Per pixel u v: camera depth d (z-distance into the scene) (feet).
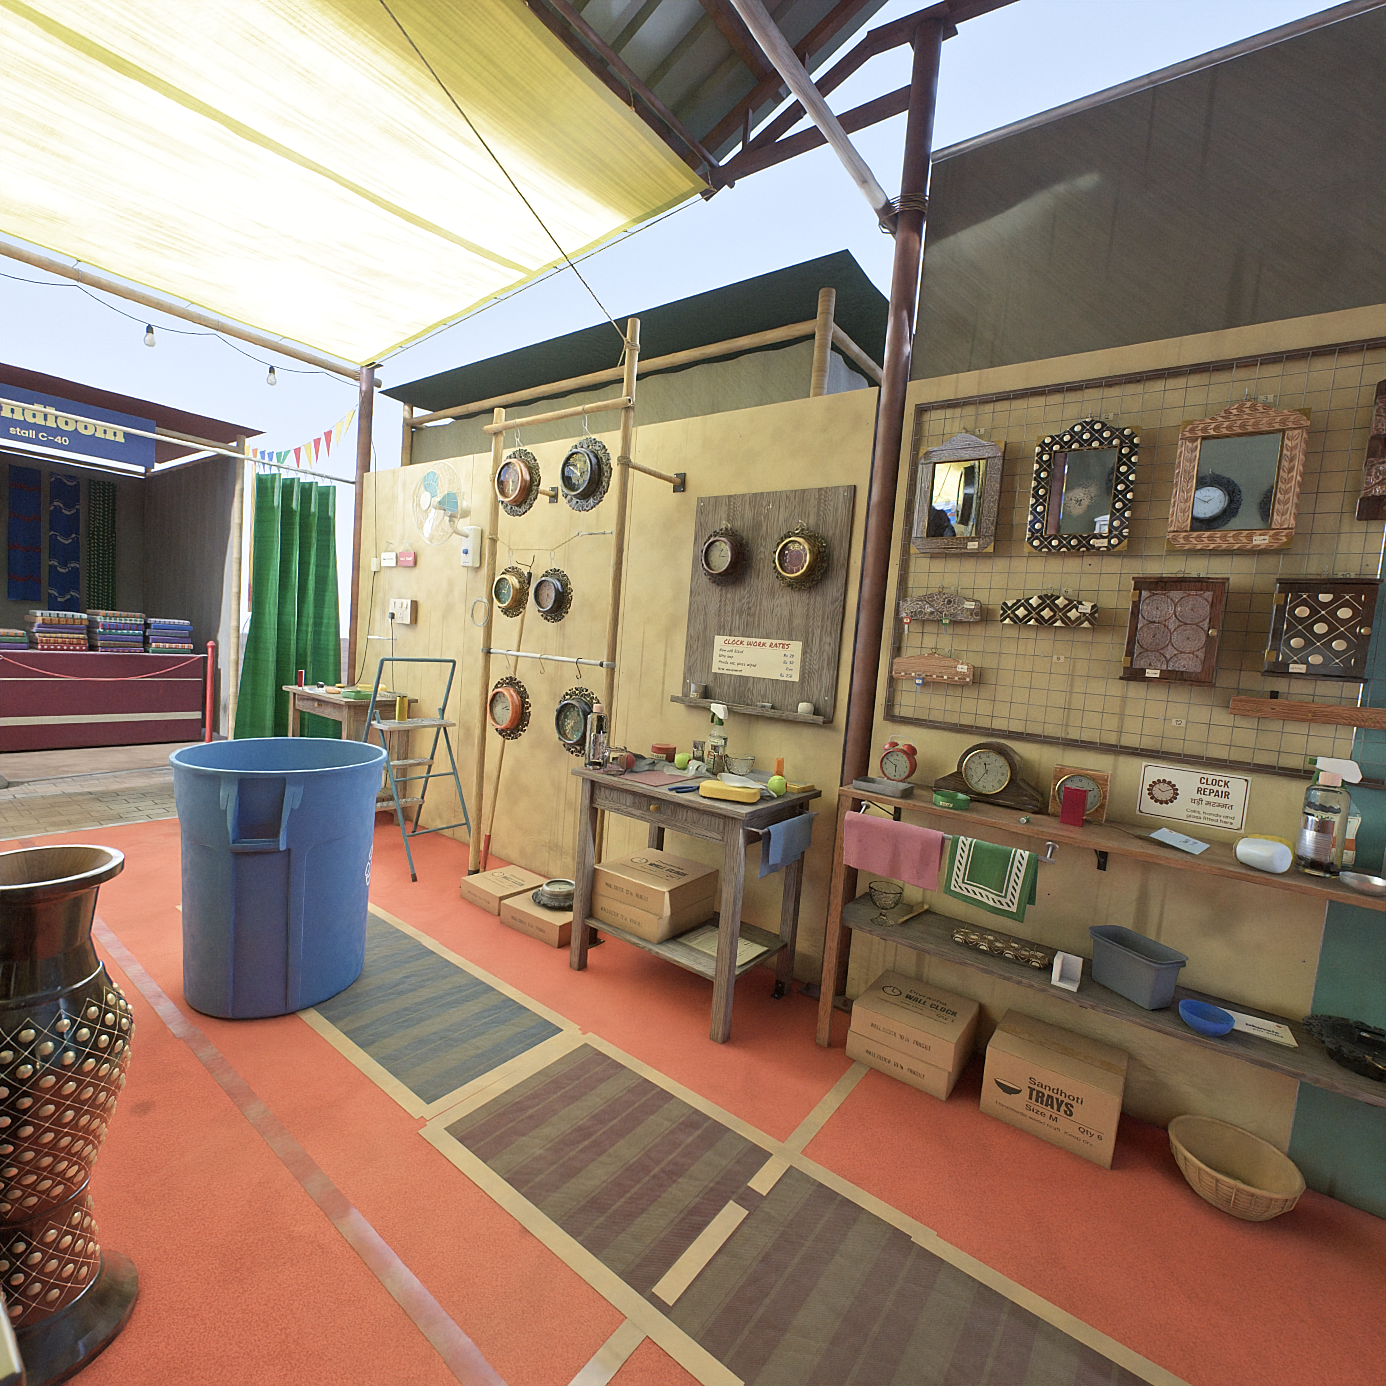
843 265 8.835
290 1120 5.474
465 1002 7.383
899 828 6.370
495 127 7.771
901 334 7.507
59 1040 3.430
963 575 7.200
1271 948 5.720
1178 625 5.810
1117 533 6.201
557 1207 4.850
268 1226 4.517
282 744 8.193
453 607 12.799
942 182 7.355
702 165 9.735
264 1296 4.053
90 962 3.656
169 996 7.048
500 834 12.028
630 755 8.098
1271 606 5.693
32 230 9.781
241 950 6.644
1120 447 6.165
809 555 7.964
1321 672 5.288
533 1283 4.273
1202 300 6.006
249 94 7.164
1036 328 6.808
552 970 8.235
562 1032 6.971
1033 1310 4.347
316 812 6.757
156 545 23.943
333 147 7.930
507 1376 3.727
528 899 9.551
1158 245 6.189
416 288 11.144
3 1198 3.425
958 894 6.048
